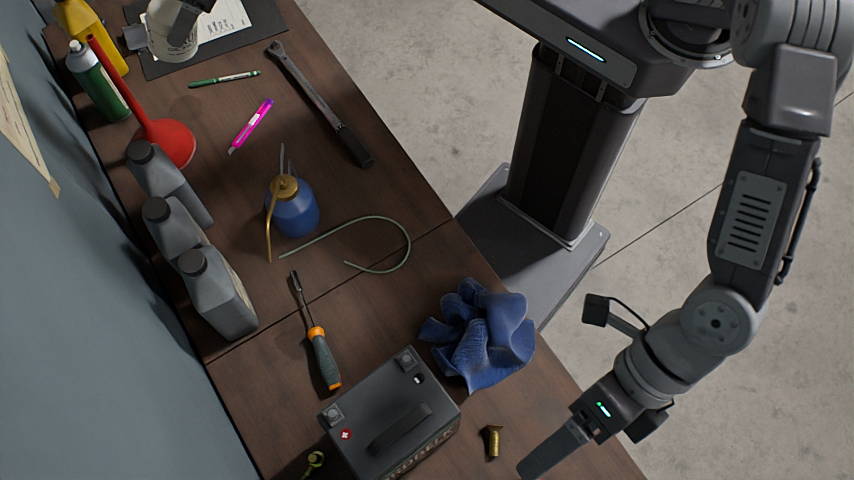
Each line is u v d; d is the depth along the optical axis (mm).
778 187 533
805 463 1936
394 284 1229
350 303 1215
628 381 648
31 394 456
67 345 589
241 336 1185
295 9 1500
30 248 635
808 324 2115
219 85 1416
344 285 1229
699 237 2245
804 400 2015
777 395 2024
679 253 2221
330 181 1320
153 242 1269
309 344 1185
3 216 604
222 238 1271
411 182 1317
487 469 1096
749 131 535
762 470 1933
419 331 1175
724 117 2440
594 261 2042
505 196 2014
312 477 1093
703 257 2215
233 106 1394
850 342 2087
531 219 1992
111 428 578
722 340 581
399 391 982
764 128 527
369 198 1303
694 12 858
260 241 1267
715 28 880
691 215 2278
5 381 426
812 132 509
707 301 583
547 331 2116
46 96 1163
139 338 864
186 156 1329
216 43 1459
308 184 1221
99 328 717
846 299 2147
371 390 983
